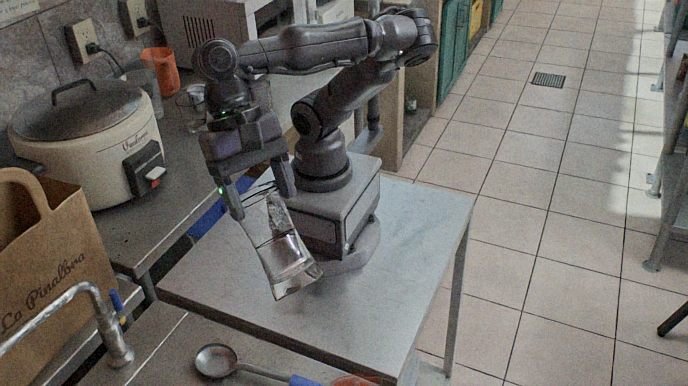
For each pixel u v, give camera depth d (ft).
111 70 5.901
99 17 5.615
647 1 15.735
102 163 4.078
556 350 6.581
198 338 3.396
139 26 5.897
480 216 8.615
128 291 3.656
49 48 5.177
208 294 3.727
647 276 7.438
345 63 2.424
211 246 4.112
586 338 6.695
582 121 10.711
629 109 10.979
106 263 3.510
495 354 6.582
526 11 15.618
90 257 3.379
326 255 3.716
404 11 2.595
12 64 4.881
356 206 3.630
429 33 2.589
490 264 7.774
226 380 3.147
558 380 6.261
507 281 7.501
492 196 8.998
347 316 3.511
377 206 4.126
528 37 14.131
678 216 7.190
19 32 4.876
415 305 3.553
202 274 3.882
